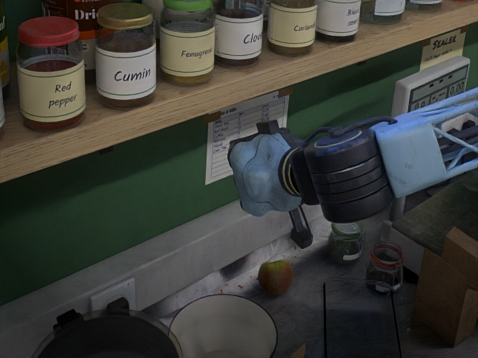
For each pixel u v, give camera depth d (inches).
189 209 49.68
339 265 57.03
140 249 46.35
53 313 40.55
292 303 52.40
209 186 50.44
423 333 50.14
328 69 40.34
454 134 28.66
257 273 55.46
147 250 46.30
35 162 28.23
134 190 45.38
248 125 51.33
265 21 42.72
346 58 41.26
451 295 48.26
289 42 38.99
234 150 31.80
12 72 34.94
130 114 31.00
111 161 43.27
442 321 49.44
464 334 49.23
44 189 40.33
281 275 52.16
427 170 26.78
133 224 46.24
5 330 38.55
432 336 49.89
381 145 26.83
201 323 47.39
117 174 43.93
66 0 32.45
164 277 46.47
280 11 38.56
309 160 26.94
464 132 28.69
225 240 49.85
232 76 36.27
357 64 58.62
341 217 26.30
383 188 26.55
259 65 37.92
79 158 41.45
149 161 45.53
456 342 48.85
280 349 47.90
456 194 60.75
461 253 49.91
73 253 43.34
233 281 54.36
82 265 44.16
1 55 30.84
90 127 29.67
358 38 43.05
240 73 36.71
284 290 52.38
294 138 33.04
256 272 55.57
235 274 54.52
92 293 42.28
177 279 47.47
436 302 49.68
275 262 53.92
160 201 47.38
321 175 26.52
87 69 33.81
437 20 47.36
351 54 41.49
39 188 40.06
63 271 43.20
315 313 51.52
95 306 42.31
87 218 43.29
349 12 40.97
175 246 46.92
